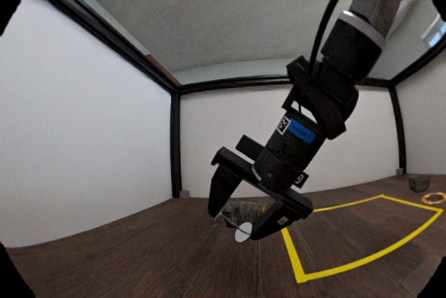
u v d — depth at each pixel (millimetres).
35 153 181
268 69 2984
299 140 167
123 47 428
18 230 78
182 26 2023
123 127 502
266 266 220
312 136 163
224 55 2891
